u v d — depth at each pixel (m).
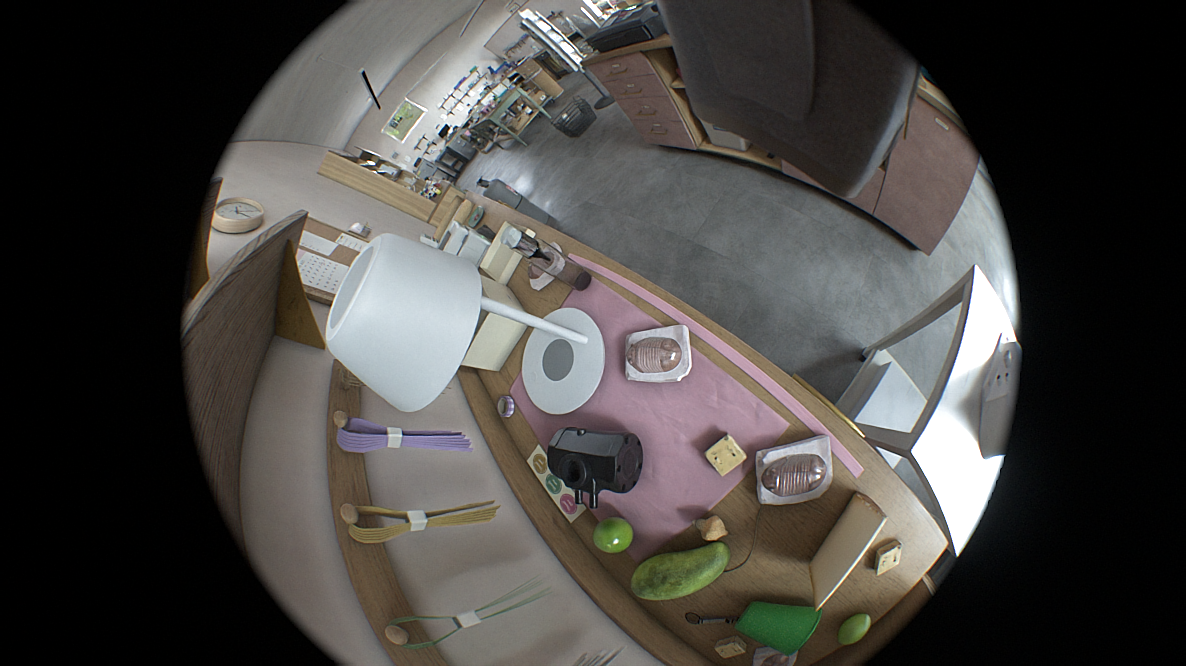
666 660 0.154
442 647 0.086
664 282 1.394
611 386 0.397
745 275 1.142
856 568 0.113
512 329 0.521
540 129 3.079
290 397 0.183
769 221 1.104
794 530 0.198
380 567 0.126
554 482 0.413
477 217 0.888
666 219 1.475
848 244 0.831
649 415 0.351
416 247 0.199
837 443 0.202
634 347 0.352
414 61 2.611
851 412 0.585
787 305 0.997
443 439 0.323
